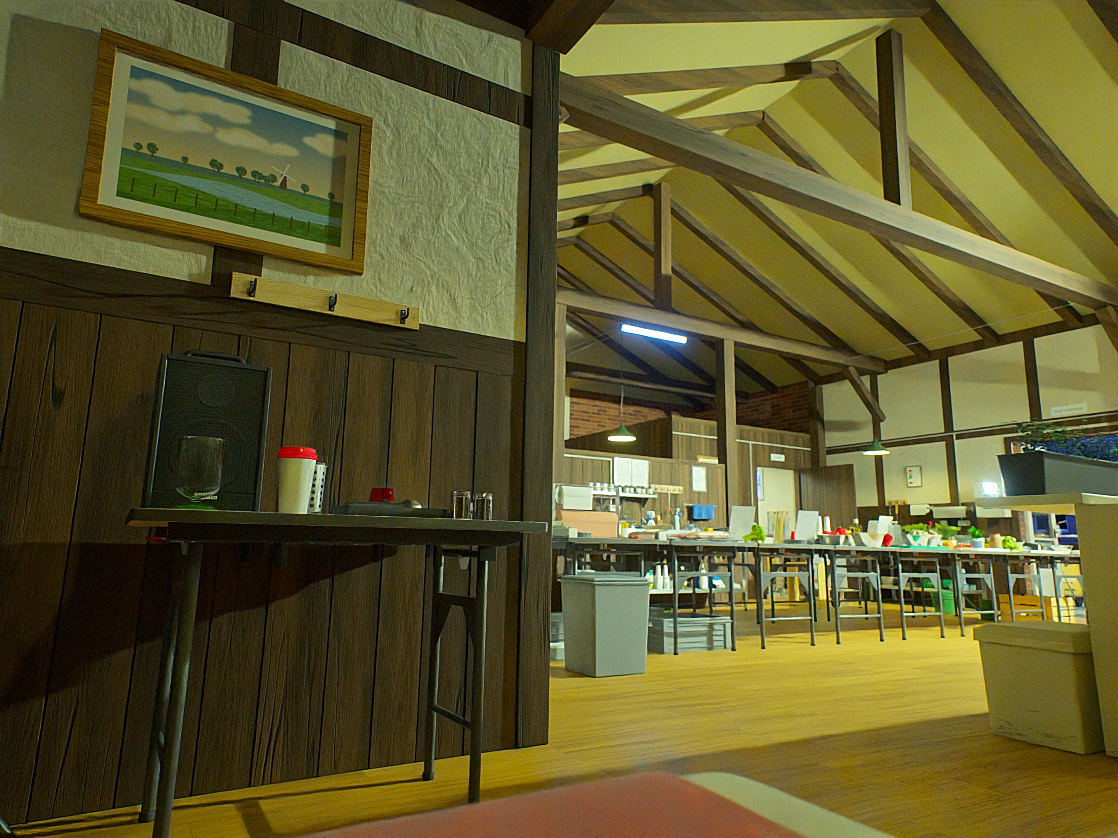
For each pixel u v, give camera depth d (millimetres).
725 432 9553
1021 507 3008
